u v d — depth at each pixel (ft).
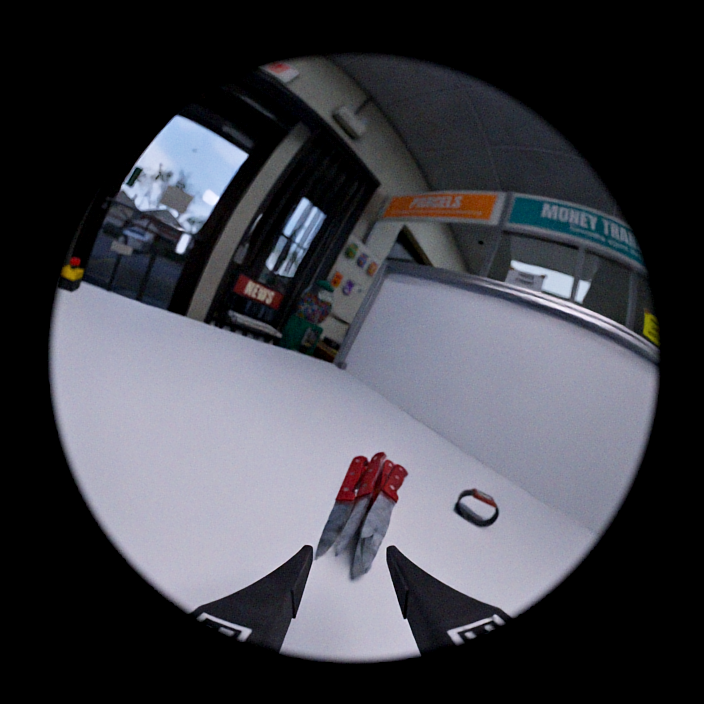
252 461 0.797
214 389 1.148
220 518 0.485
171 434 0.661
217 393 1.128
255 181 3.618
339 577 0.468
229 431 0.892
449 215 4.446
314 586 0.411
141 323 1.305
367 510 0.765
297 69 2.373
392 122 4.649
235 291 3.617
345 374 3.563
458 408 2.551
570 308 1.811
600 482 1.237
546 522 1.172
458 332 2.773
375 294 3.814
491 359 2.423
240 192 3.802
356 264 6.291
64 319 0.606
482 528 0.943
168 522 0.369
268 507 0.622
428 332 3.061
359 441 1.470
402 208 5.469
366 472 0.997
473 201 4.090
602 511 1.072
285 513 0.632
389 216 5.719
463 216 4.201
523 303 2.276
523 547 0.811
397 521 0.821
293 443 1.077
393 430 2.015
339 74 2.961
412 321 3.271
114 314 1.125
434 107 3.508
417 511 0.942
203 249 3.980
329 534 0.598
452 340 2.805
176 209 3.258
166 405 0.780
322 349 4.814
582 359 1.713
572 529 1.092
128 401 0.636
